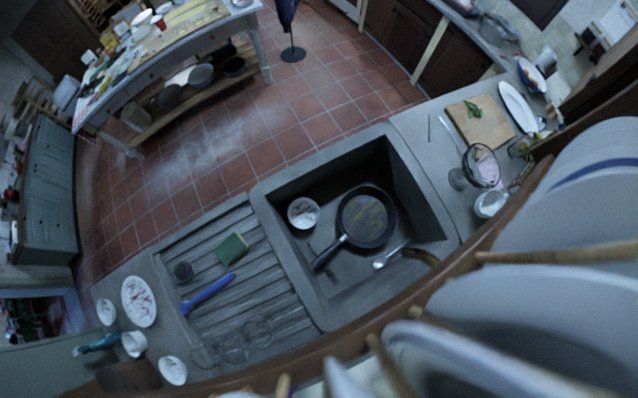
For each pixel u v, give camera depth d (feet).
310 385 1.510
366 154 2.732
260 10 6.952
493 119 2.394
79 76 5.403
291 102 5.782
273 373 0.479
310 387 1.492
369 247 2.565
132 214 5.026
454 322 0.401
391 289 1.994
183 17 3.061
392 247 2.727
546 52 2.291
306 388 1.496
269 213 2.144
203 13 3.054
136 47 2.925
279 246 2.076
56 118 4.147
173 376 1.617
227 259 1.971
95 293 1.836
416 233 2.759
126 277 1.931
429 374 0.353
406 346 0.354
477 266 0.548
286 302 1.993
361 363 1.557
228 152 5.439
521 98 2.553
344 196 2.695
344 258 2.693
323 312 1.943
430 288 0.536
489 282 0.254
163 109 5.066
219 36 3.542
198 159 5.395
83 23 3.521
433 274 0.575
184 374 1.567
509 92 2.612
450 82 4.578
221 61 5.412
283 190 2.359
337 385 0.206
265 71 5.284
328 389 0.337
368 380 1.276
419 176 2.249
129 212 5.036
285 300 1.998
